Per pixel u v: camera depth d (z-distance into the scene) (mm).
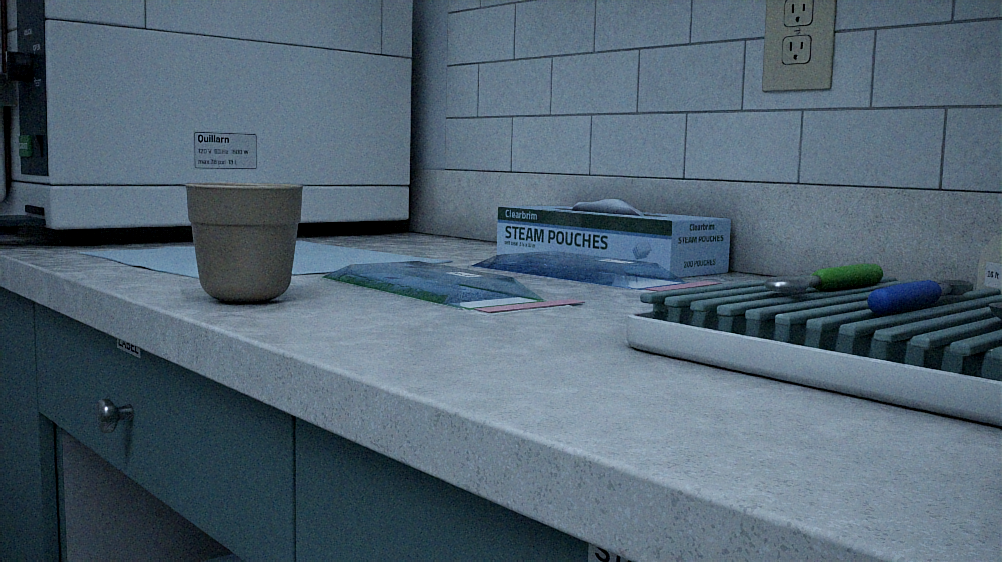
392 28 1387
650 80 1139
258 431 670
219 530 731
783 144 1010
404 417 471
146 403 828
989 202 844
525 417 430
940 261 881
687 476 353
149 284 827
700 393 484
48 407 1055
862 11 934
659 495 351
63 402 1011
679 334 561
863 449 393
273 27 1260
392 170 1415
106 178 1136
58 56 1084
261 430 666
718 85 1067
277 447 650
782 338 537
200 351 649
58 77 1087
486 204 1362
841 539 298
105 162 1133
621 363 552
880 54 923
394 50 1393
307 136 1313
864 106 939
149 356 816
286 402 561
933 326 501
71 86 1097
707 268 1014
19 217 1130
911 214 899
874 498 334
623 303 791
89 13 1102
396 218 1430
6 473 1219
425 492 523
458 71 1408
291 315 687
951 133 876
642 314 606
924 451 392
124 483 1148
